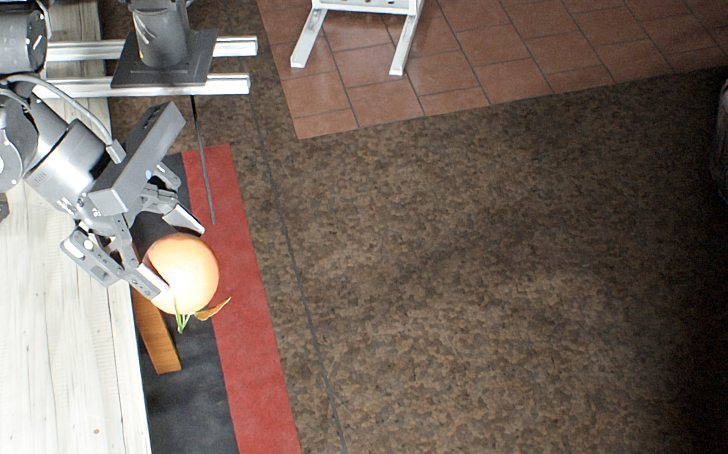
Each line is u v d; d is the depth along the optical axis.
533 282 2.362
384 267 2.412
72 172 1.068
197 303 1.139
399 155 2.662
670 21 2.998
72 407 1.229
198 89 1.603
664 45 2.922
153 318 2.138
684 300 2.305
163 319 2.160
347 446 2.096
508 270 2.389
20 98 1.028
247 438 2.118
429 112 2.766
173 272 1.121
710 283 2.334
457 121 2.740
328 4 3.049
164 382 2.220
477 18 3.039
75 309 1.331
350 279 2.392
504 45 2.948
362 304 2.342
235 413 2.160
